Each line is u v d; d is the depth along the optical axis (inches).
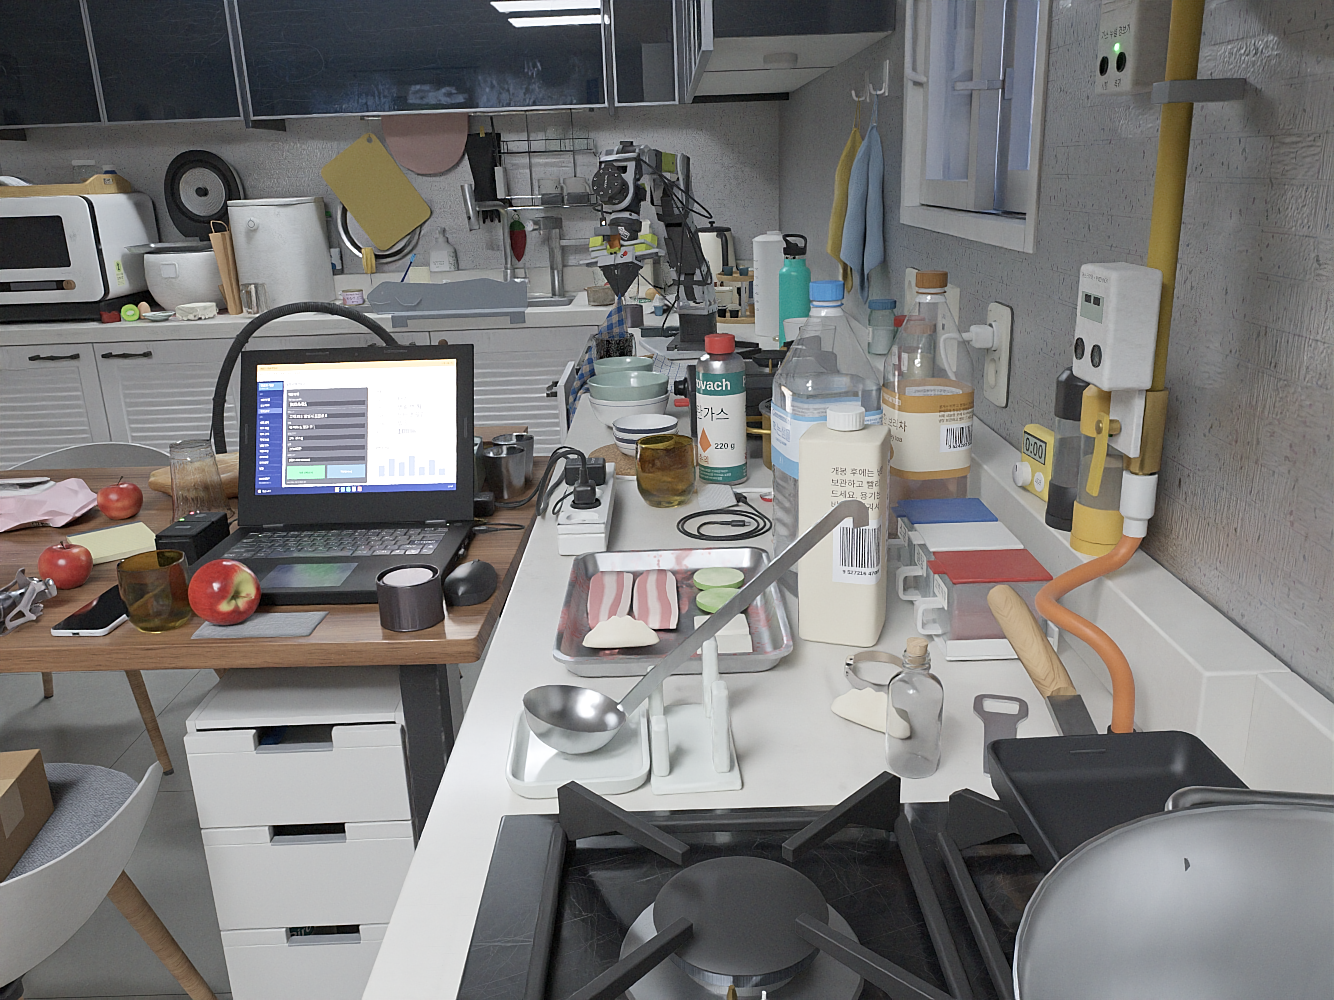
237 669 58.92
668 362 92.04
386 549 58.19
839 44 80.37
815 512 37.18
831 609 38.03
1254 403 29.61
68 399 137.79
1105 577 34.62
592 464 53.39
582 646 39.00
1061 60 43.04
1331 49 25.69
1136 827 15.47
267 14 132.68
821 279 112.63
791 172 136.15
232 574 49.76
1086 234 41.07
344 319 133.86
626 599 42.34
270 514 62.79
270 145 149.98
